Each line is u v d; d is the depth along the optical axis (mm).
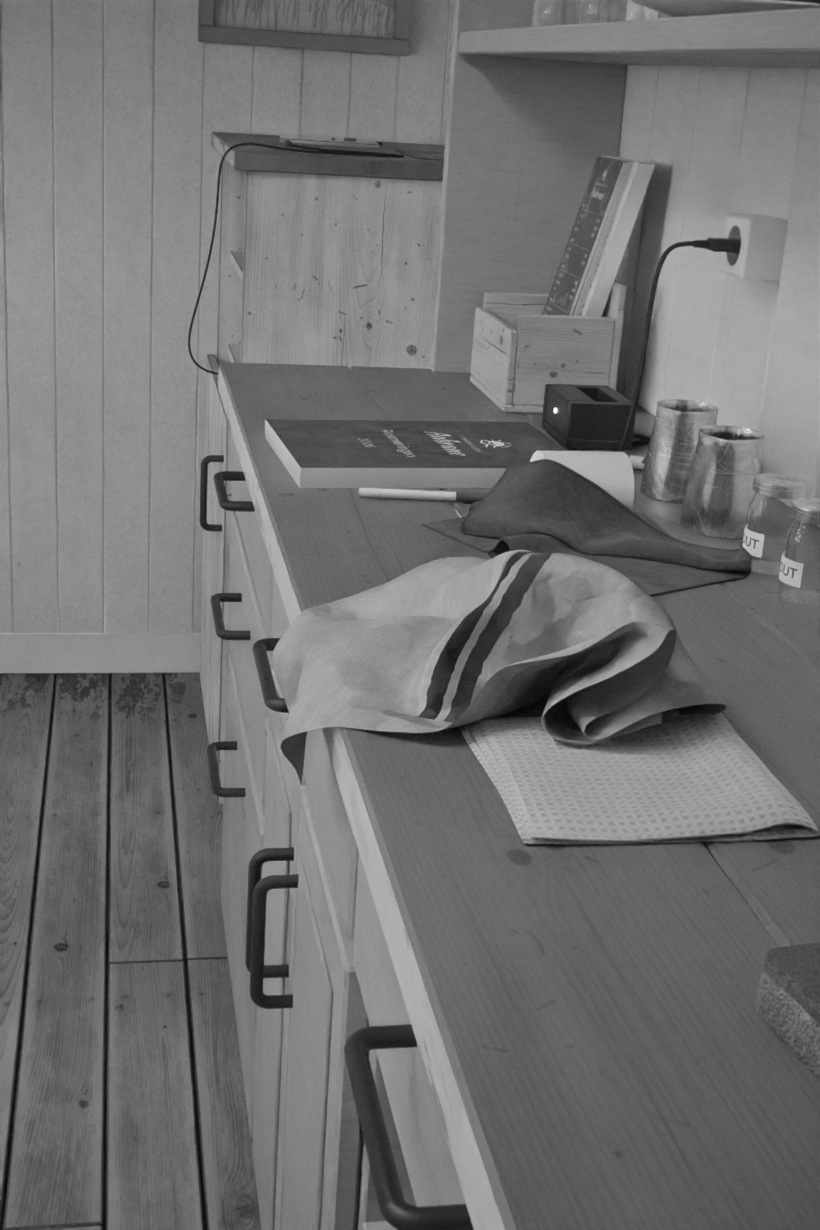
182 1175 1939
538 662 941
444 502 1497
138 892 2589
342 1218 1154
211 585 2936
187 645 3506
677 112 1879
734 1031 681
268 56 3132
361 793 888
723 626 1200
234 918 2086
